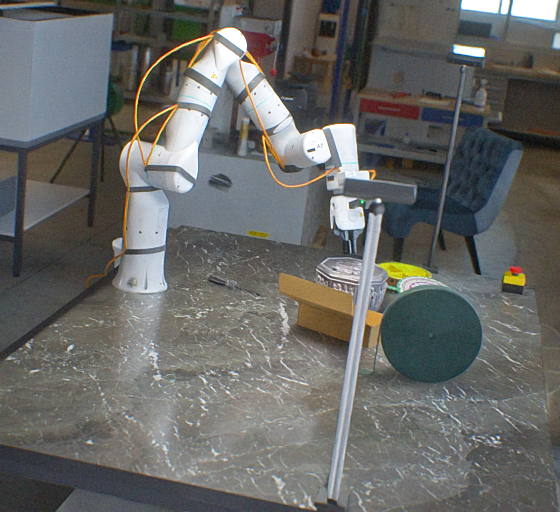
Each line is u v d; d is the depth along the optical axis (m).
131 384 2.405
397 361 2.623
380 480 2.105
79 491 2.975
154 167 2.912
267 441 2.211
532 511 2.059
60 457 2.040
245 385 2.480
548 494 2.136
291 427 2.290
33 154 8.272
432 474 2.158
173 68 14.906
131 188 2.965
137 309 2.891
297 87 5.762
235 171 5.542
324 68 15.675
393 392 2.549
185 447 2.139
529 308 3.346
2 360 2.454
